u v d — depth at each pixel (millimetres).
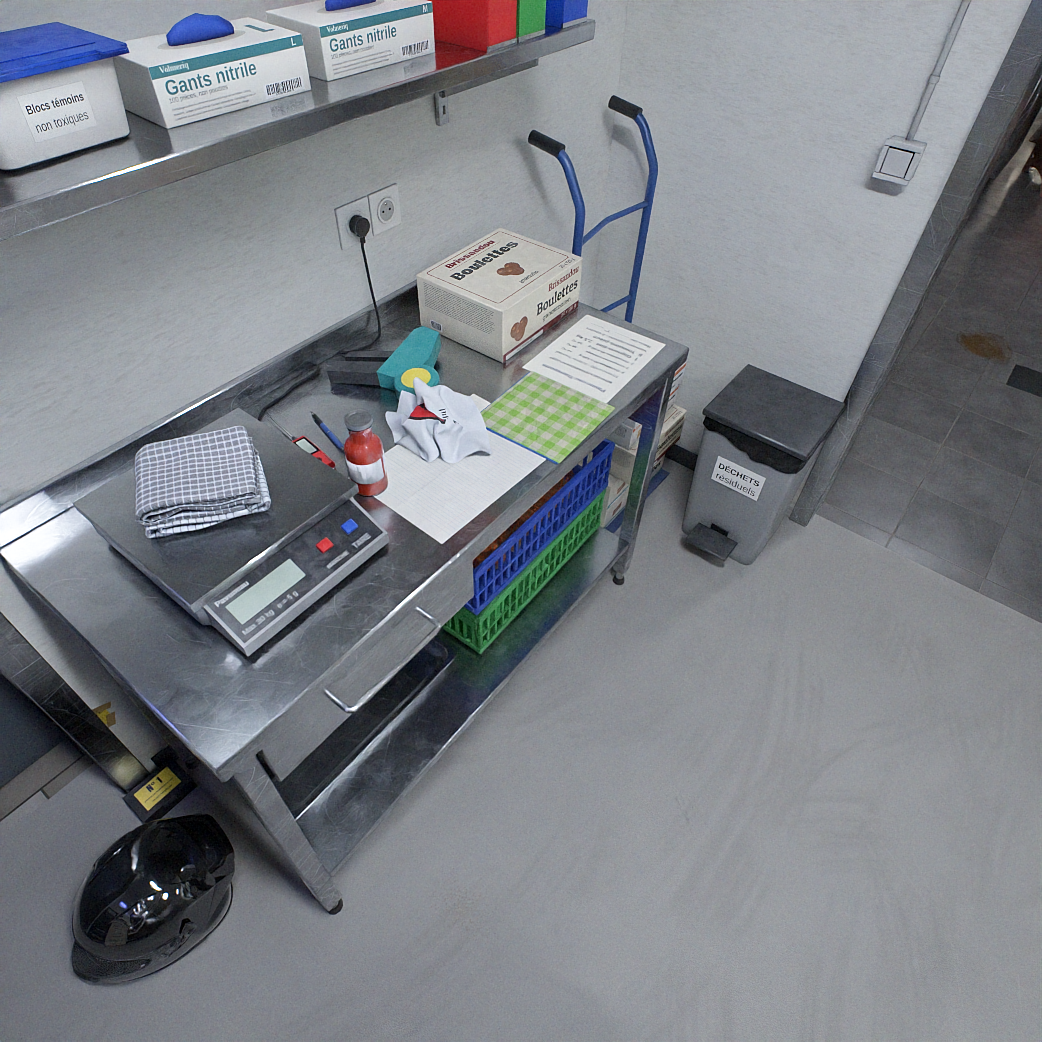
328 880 1394
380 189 1408
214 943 1491
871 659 2015
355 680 1069
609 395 1425
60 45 743
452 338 1543
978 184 1526
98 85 768
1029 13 1316
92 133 788
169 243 1122
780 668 1987
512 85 1572
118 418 1196
